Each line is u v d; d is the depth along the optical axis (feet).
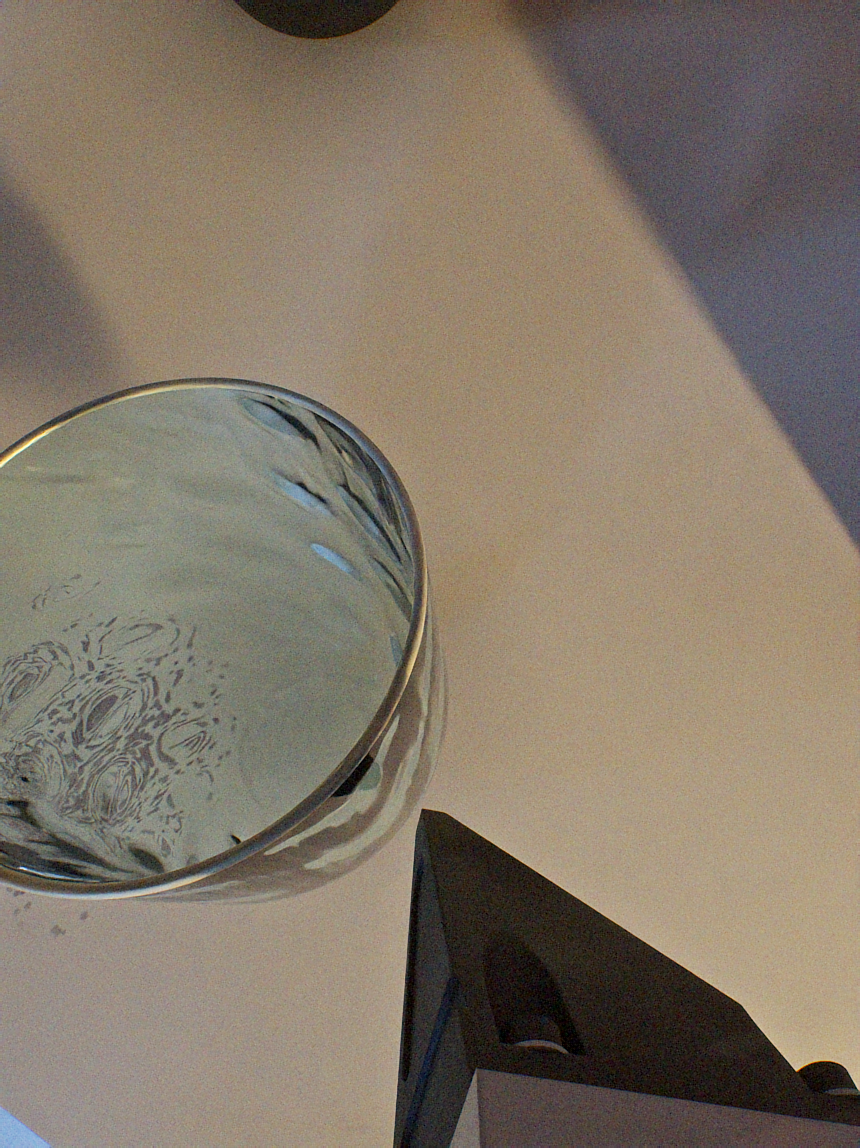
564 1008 0.221
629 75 0.710
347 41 0.709
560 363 0.708
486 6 0.710
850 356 0.709
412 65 0.709
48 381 0.707
